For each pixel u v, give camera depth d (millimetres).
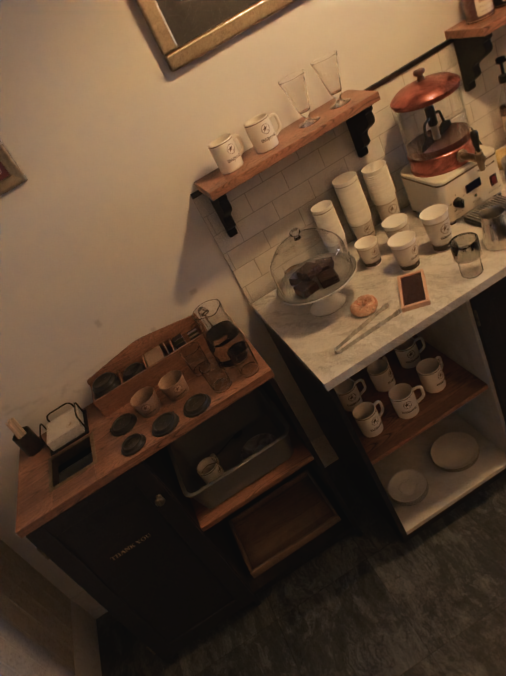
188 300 2035
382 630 1906
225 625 2179
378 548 2146
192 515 1934
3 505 2120
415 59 1941
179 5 1637
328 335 1743
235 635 2129
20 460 1976
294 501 2384
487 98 2098
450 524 2093
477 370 1882
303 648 1977
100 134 1721
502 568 1890
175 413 1771
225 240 1981
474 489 2128
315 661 1925
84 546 1781
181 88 1745
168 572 1943
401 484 2142
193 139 1817
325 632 1986
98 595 1870
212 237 1970
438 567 1988
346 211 1991
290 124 1894
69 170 1733
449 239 1790
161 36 1638
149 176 1818
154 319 2021
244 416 2232
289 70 1830
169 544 1894
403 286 1749
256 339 2195
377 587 2030
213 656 2102
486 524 2032
